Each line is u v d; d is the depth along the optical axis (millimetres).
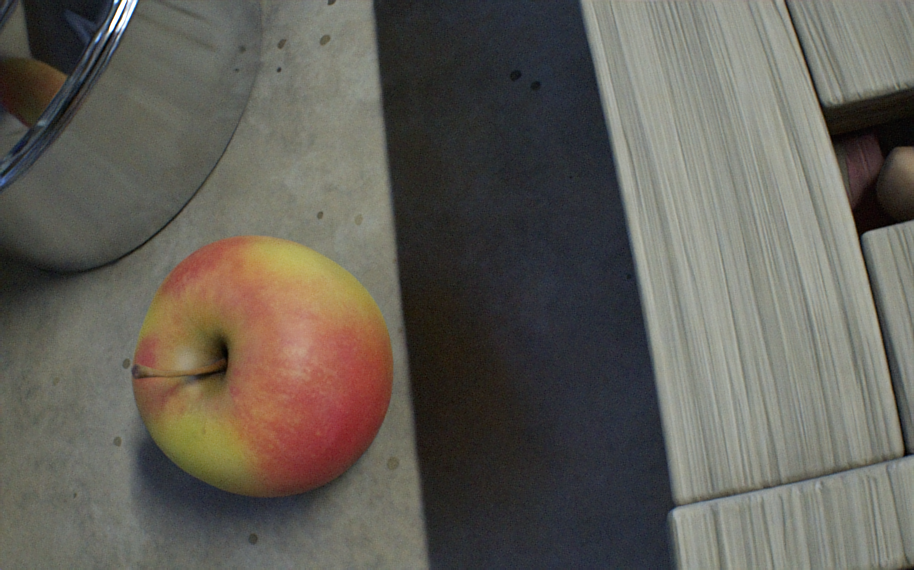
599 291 221
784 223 122
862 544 102
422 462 228
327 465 202
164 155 261
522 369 224
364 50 269
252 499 245
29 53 208
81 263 283
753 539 107
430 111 254
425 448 229
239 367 192
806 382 115
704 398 121
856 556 102
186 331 200
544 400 220
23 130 221
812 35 127
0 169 226
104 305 285
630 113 136
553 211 232
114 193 257
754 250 123
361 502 232
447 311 236
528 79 244
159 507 256
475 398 227
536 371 223
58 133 225
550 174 235
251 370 191
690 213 128
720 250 125
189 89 257
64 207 251
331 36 276
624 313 218
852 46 124
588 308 221
